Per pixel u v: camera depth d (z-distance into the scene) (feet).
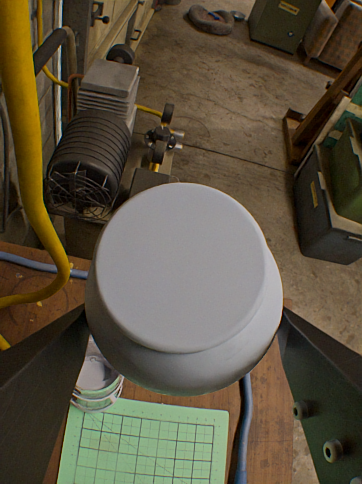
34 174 0.522
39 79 2.850
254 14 9.965
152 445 1.351
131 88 2.201
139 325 0.233
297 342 0.340
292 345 0.351
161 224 0.255
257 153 6.993
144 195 0.262
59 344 0.315
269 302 0.333
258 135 7.319
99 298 0.240
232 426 1.485
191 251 0.249
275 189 6.594
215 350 0.306
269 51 9.840
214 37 9.361
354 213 4.955
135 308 0.236
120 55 2.292
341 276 5.972
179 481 1.297
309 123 6.514
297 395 0.337
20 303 1.395
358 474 0.219
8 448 0.223
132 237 0.252
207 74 8.095
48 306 1.542
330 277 5.890
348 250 5.592
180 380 0.315
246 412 1.501
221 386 0.340
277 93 8.520
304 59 10.301
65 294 1.594
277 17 9.045
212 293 0.240
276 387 1.633
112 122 2.234
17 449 0.235
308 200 5.948
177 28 9.113
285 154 7.242
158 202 0.261
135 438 1.349
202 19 9.463
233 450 1.429
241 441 1.420
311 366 0.309
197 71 8.054
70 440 1.273
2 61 0.327
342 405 0.252
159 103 7.010
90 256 3.042
